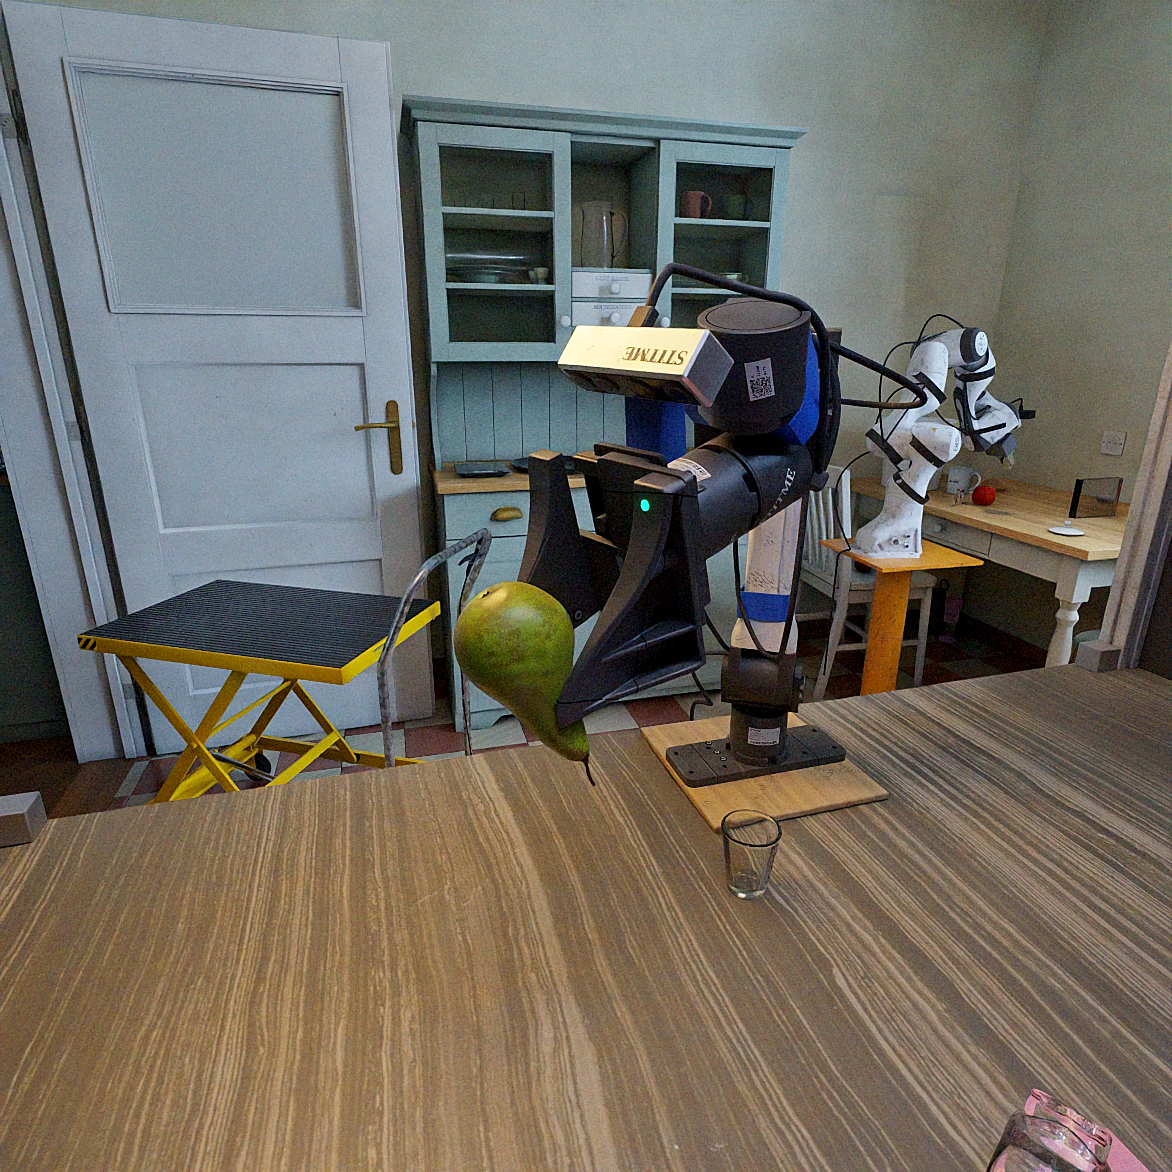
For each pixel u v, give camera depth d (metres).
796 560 0.537
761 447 0.400
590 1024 0.510
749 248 2.631
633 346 0.337
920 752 0.855
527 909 0.615
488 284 2.246
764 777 0.790
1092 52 2.605
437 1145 0.433
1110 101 2.556
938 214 2.890
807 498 0.538
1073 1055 0.488
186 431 2.130
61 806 2.107
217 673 2.364
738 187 2.634
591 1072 0.476
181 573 2.231
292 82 1.940
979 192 2.906
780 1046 0.494
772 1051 0.491
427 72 2.307
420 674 2.554
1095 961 0.563
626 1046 0.494
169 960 0.564
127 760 2.344
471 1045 0.495
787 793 0.762
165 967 0.557
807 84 2.614
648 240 2.398
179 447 2.138
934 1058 0.486
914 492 2.131
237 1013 0.519
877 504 2.901
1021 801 0.763
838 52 2.608
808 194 2.734
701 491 0.339
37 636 2.373
